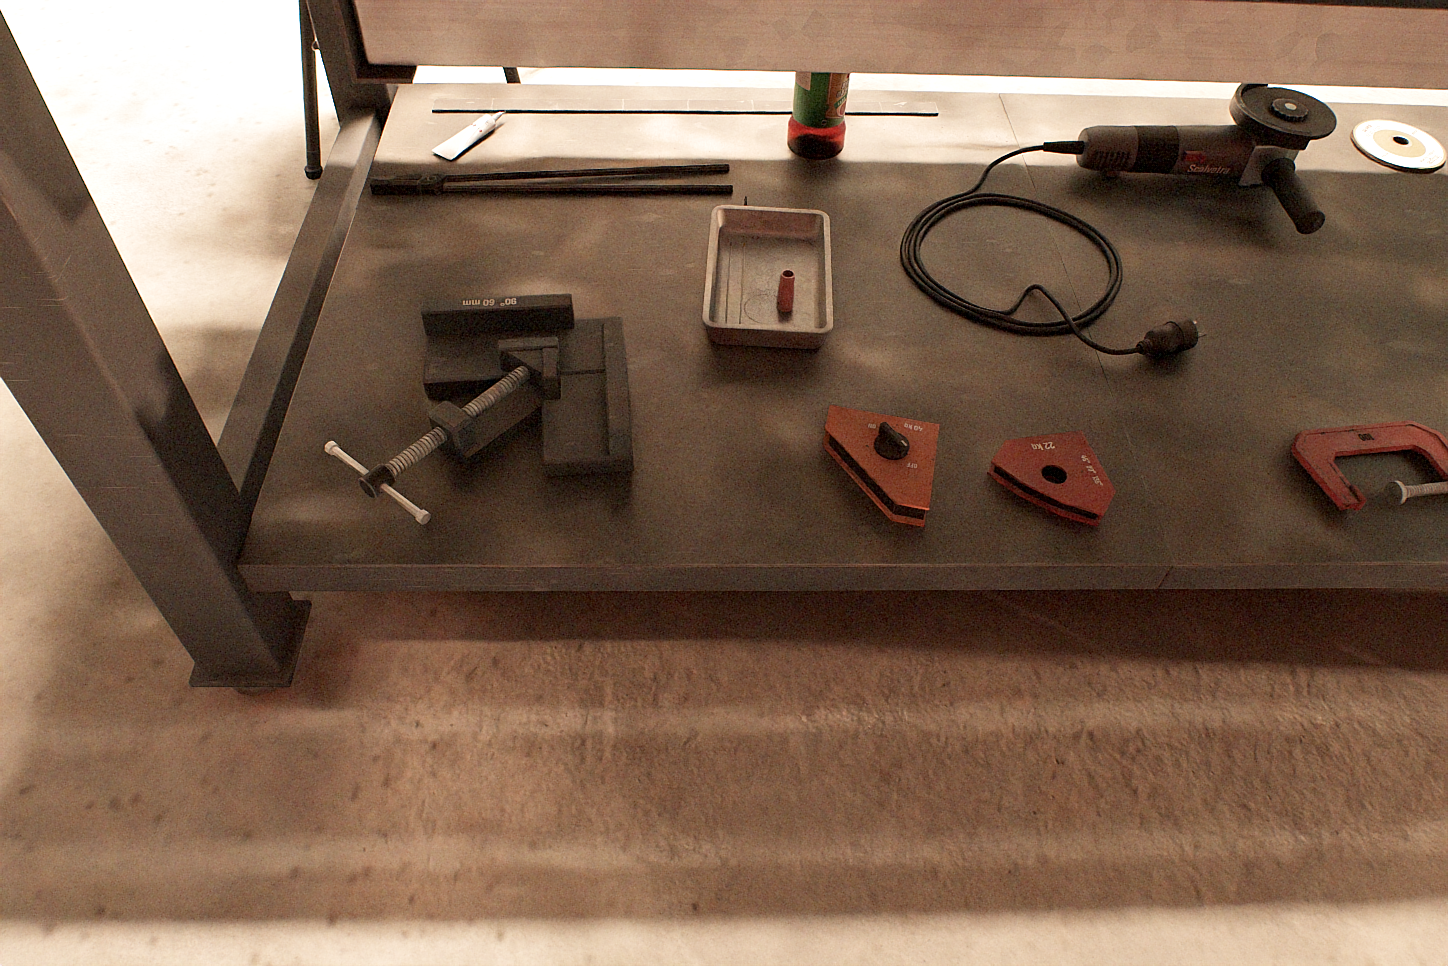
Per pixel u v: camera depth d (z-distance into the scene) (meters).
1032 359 1.143
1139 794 1.039
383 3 0.612
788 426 1.066
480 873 0.967
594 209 1.292
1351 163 1.423
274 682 1.037
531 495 0.997
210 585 0.923
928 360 1.136
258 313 1.453
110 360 0.727
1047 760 1.059
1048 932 0.950
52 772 1.014
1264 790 1.045
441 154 1.349
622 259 1.231
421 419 1.055
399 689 1.086
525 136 1.392
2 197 0.613
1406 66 0.657
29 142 0.632
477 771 1.032
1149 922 0.958
